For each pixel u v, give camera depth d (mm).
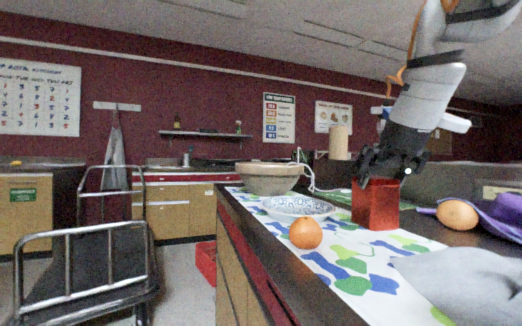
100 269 1198
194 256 1915
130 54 2494
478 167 501
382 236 372
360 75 3702
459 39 263
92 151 2363
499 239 358
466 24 244
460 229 394
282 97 3193
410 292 215
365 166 382
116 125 2447
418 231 399
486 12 218
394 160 367
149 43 2566
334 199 679
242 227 468
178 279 1548
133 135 2511
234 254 637
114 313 1188
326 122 3478
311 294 214
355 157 3714
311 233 305
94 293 931
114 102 2439
